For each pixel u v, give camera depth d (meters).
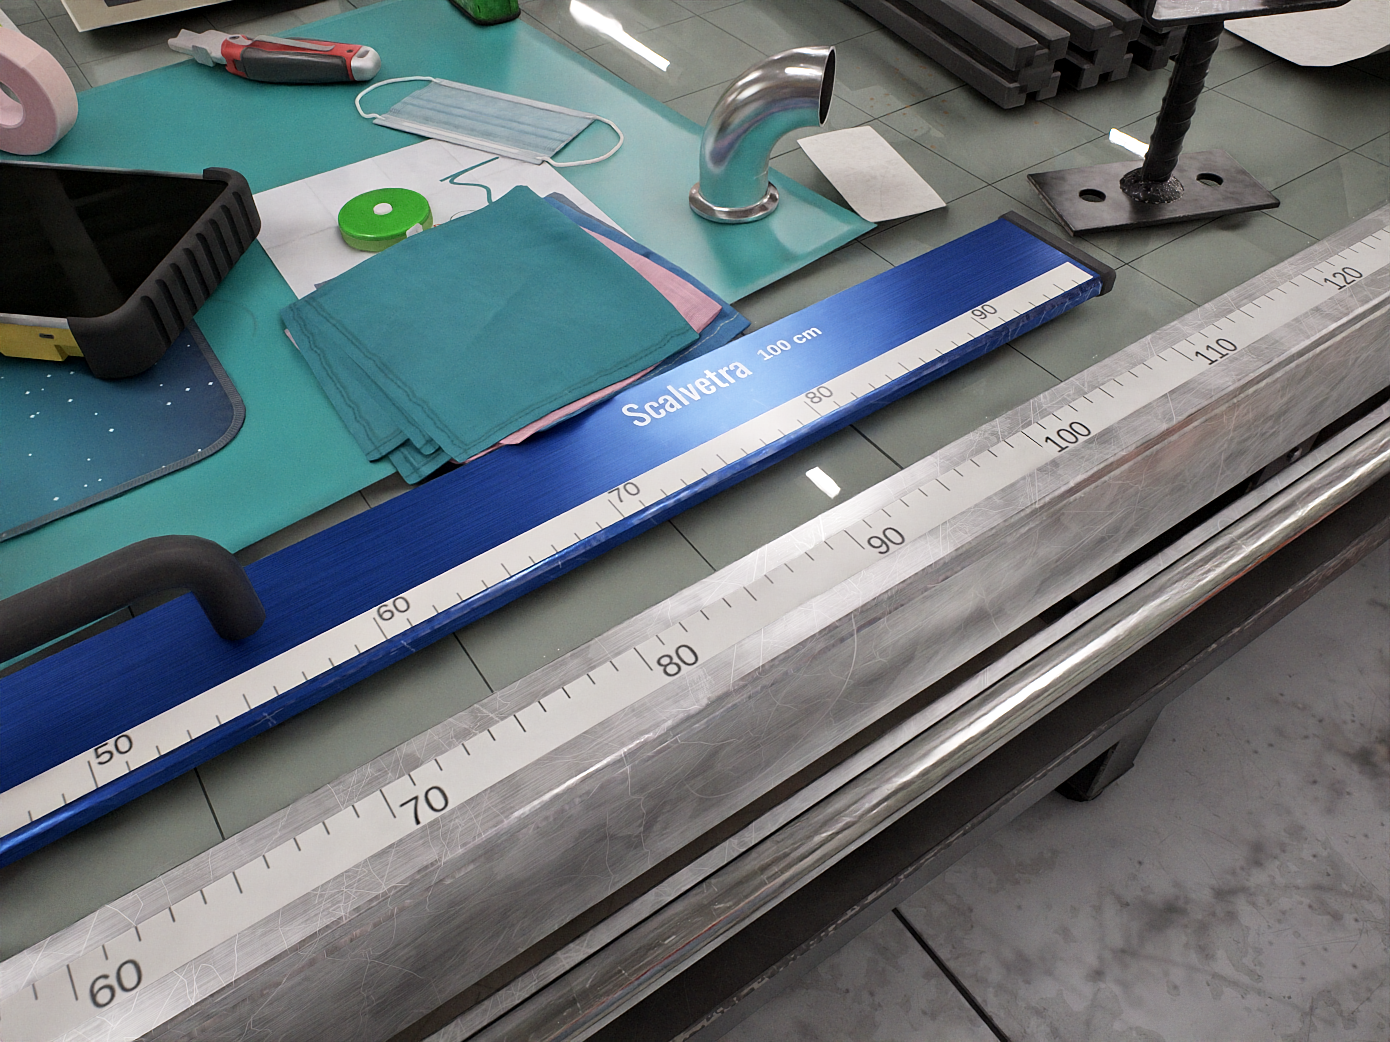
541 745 0.362
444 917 0.358
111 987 0.311
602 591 0.420
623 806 0.384
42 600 0.327
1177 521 0.551
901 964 1.188
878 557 0.415
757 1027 1.147
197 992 0.309
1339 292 0.525
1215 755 1.355
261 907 0.326
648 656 0.386
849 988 1.172
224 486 0.450
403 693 0.390
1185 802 1.312
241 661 0.371
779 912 0.485
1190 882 1.244
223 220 0.530
